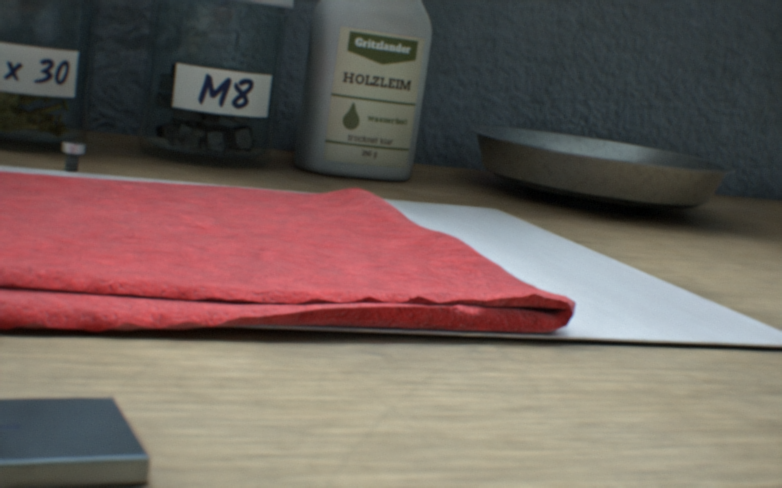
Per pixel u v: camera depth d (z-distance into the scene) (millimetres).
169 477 191
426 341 303
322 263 339
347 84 606
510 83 774
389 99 615
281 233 377
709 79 832
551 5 772
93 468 182
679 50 817
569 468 224
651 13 802
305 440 218
